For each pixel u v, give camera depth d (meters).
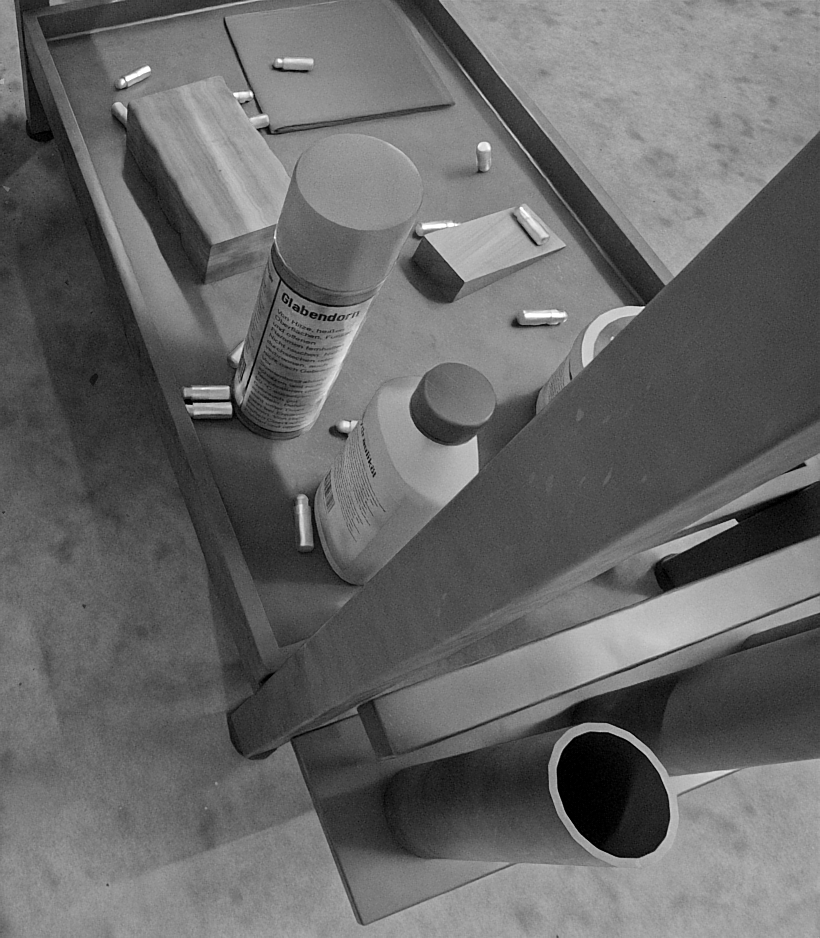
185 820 0.591
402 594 0.271
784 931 0.553
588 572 0.202
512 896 0.566
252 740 0.559
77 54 0.811
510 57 1.032
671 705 0.424
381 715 0.404
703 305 0.133
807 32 1.062
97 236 0.686
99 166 0.732
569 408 0.171
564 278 0.668
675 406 0.143
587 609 0.671
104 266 0.700
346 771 0.504
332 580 0.538
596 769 0.350
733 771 0.503
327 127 0.759
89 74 0.796
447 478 0.402
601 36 1.055
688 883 0.569
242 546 0.550
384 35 0.817
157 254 0.680
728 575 0.441
